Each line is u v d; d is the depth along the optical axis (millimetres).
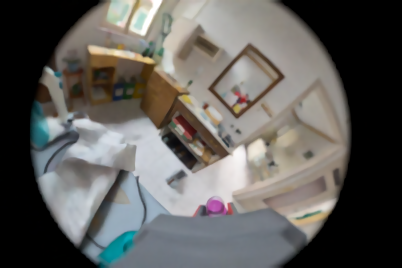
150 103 1390
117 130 1119
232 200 1604
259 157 2535
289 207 1075
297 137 1964
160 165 1244
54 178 99
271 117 903
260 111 960
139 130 1356
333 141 989
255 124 1045
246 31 651
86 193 136
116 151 232
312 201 789
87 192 139
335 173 523
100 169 189
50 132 129
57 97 110
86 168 170
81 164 163
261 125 1006
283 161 2201
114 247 107
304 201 884
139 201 225
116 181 218
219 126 1180
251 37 662
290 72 617
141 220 193
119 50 851
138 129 1354
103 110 1112
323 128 1270
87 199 127
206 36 804
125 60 1138
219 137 1028
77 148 170
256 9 459
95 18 379
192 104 1097
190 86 1278
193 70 1159
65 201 97
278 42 545
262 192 1306
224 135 1154
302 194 903
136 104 1617
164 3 700
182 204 1068
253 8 467
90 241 86
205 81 1150
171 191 1104
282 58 603
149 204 236
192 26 743
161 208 248
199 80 1181
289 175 975
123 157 248
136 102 1646
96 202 138
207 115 1200
